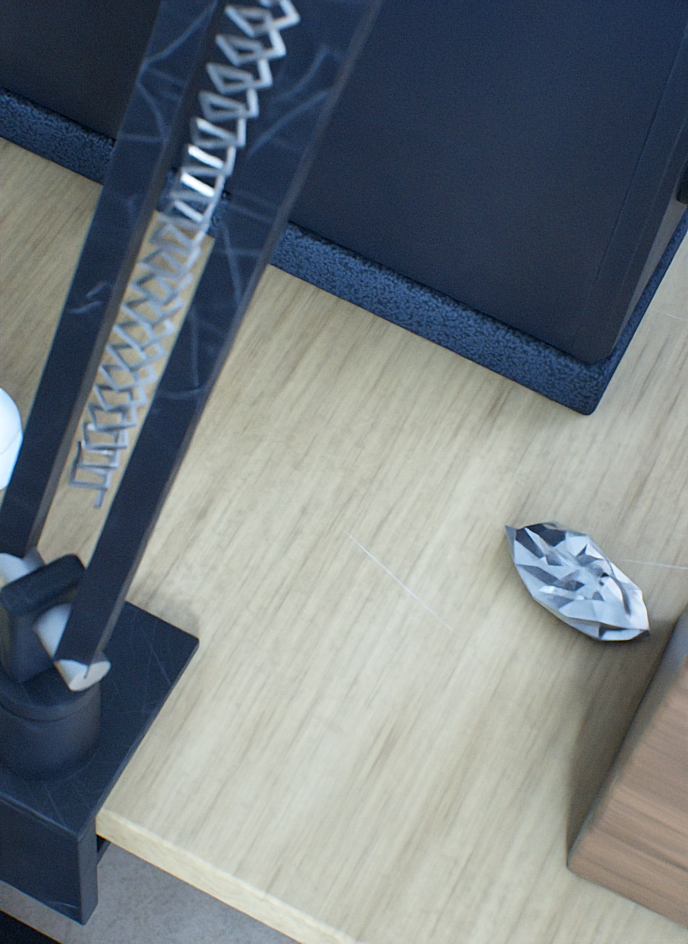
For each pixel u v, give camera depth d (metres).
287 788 0.571
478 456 0.636
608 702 0.597
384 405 0.642
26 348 0.638
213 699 0.583
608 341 0.617
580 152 0.550
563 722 0.592
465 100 0.556
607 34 0.509
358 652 0.596
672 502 0.636
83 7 0.603
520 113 0.549
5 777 0.557
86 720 0.533
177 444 0.411
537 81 0.535
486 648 0.602
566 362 0.630
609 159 0.547
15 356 0.636
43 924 1.284
